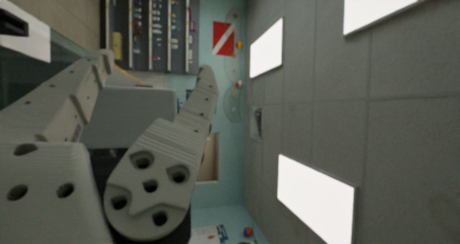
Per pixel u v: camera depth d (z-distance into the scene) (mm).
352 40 1517
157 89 494
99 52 94
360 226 1427
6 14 90
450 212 942
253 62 3535
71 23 2217
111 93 466
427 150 1040
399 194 1174
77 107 77
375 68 1333
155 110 495
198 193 3888
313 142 1961
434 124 1012
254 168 3534
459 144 915
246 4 3975
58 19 1979
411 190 1111
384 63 1273
